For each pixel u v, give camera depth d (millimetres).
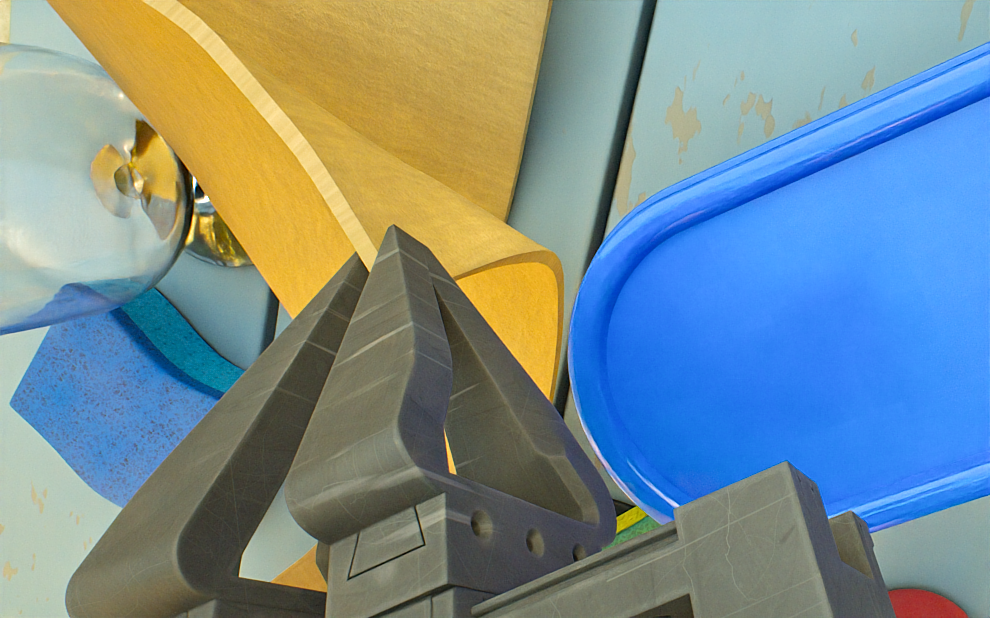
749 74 290
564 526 130
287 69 290
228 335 344
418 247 170
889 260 175
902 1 277
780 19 285
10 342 362
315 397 142
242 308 341
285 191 232
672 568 91
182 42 182
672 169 301
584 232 311
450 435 148
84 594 115
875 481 185
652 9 303
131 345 320
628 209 306
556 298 229
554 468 142
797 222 177
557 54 300
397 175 185
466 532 108
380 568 106
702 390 188
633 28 294
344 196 162
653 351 188
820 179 175
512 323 241
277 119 163
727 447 189
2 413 370
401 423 107
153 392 323
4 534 382
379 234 166
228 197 247
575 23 297
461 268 184
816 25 283
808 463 187
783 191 176
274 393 135
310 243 244
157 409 324
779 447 187
